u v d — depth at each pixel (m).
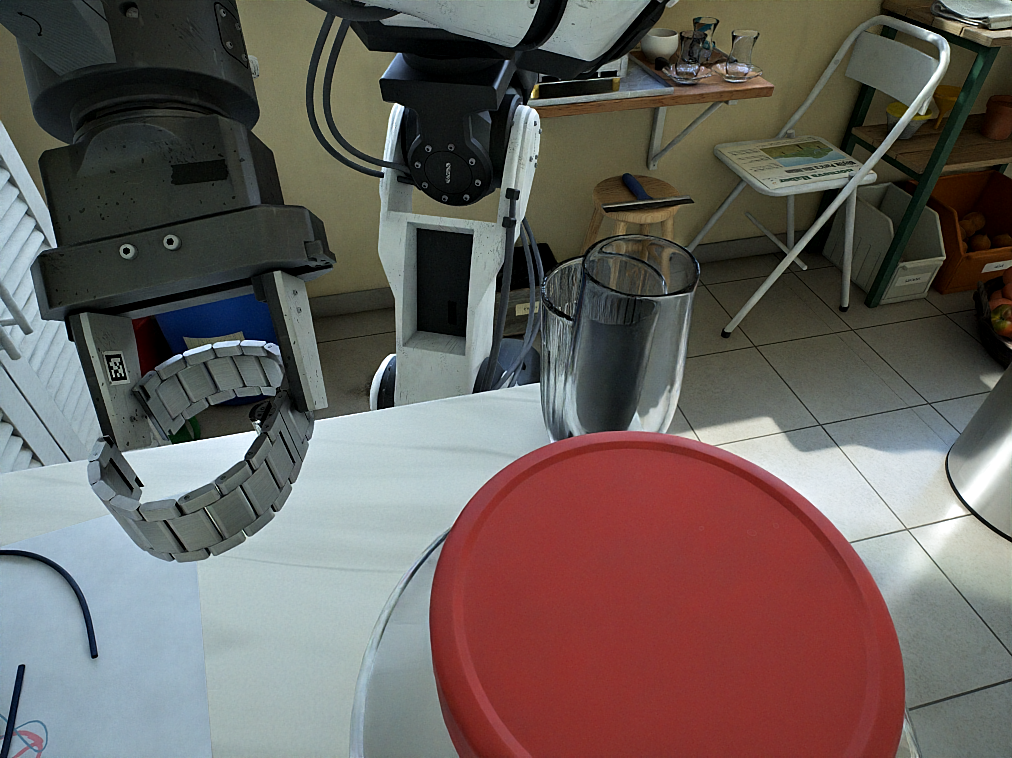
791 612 0.131
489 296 0.842
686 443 0.164
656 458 0.161
